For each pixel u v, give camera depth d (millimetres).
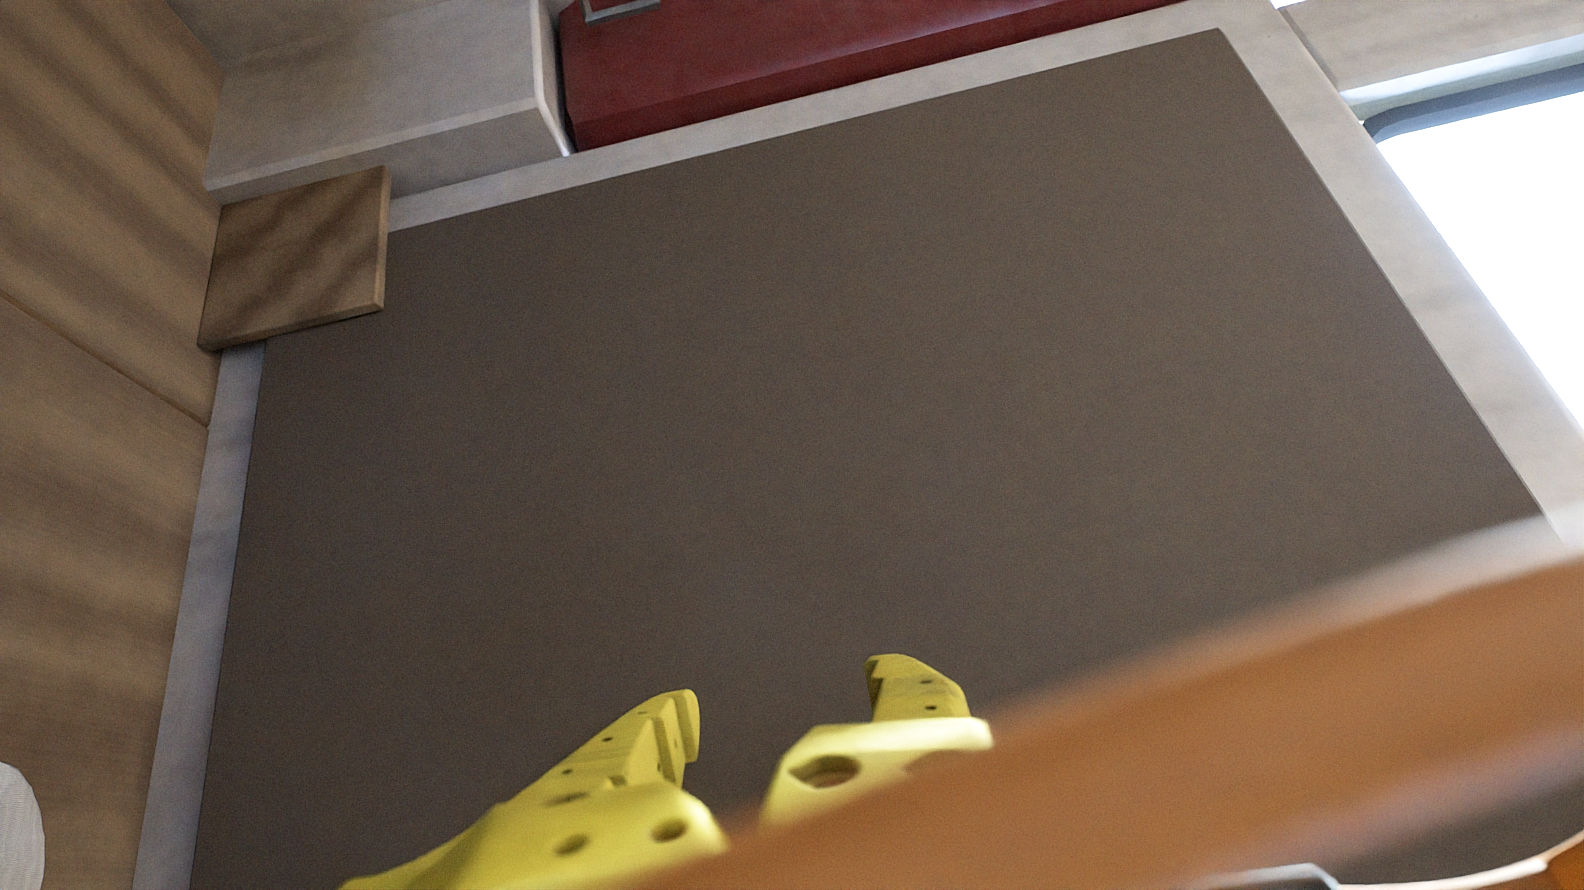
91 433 378
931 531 352
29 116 384
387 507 400
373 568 386
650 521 375
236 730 361
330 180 499
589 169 496
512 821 76
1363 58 448
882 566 349
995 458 362
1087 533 341
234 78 534
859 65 496
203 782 363
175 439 427
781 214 444
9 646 320
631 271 442
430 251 472
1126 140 429
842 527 359
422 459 409
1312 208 393
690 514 373
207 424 453
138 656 376
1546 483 331
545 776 117
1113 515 343
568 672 349
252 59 540
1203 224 399
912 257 417
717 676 339
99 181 416
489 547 382
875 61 495
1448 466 330
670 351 415
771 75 495
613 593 362
